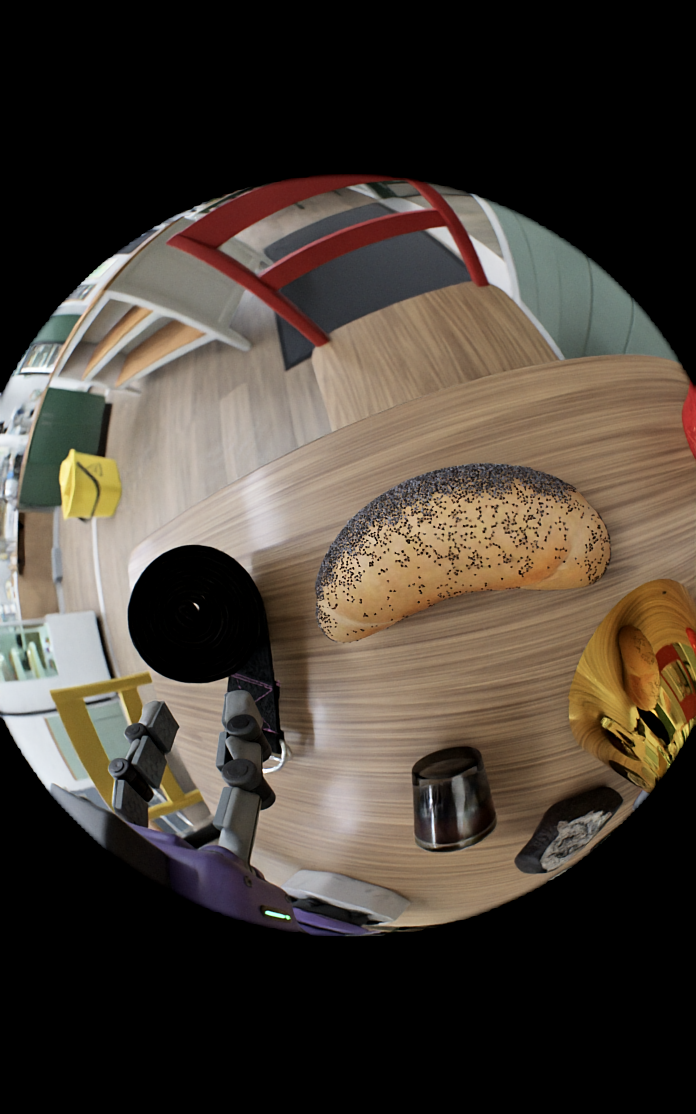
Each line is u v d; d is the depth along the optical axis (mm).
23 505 1568
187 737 273
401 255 885
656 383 89
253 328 1232
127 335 881
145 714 113
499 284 729
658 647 74
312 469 194
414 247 851
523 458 141
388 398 480
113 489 1705
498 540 110
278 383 1149
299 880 189
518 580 115
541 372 131
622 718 75
